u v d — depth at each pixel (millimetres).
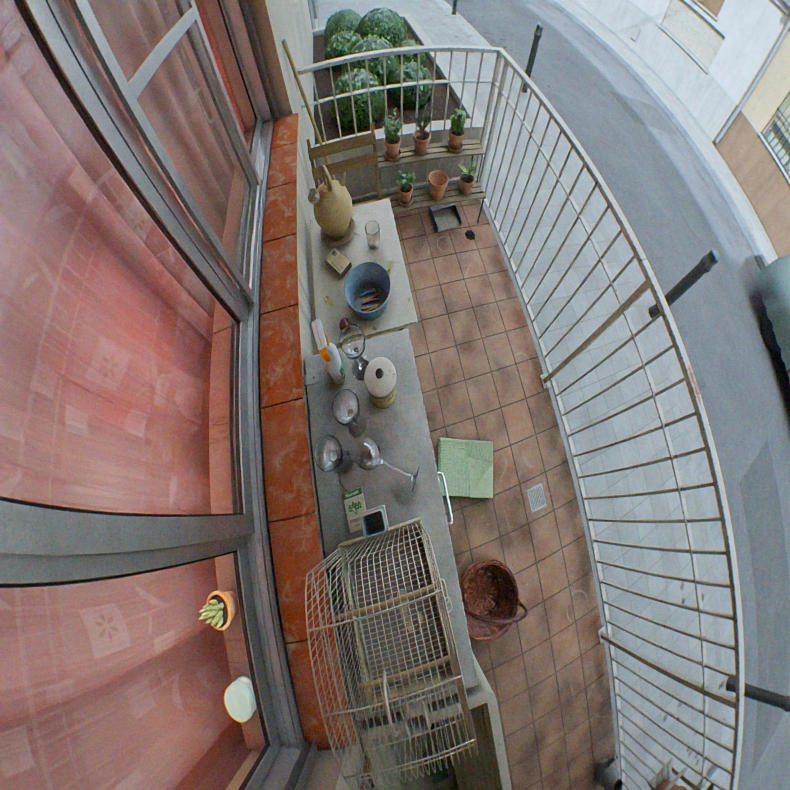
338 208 991
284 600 551
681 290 1548
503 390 1712
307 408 825
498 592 1352
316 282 1094
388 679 480
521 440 1620
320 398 826
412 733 455
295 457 659
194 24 435
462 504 1513
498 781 493
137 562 262
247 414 669
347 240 1136
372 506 736
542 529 1456
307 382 838
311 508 625
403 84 1454
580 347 1304
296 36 1399
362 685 475
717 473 574
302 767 381
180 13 352
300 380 721
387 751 625
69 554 149
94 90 192
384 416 811
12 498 97
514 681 1195
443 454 1544
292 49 1228
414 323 1044
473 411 1674
